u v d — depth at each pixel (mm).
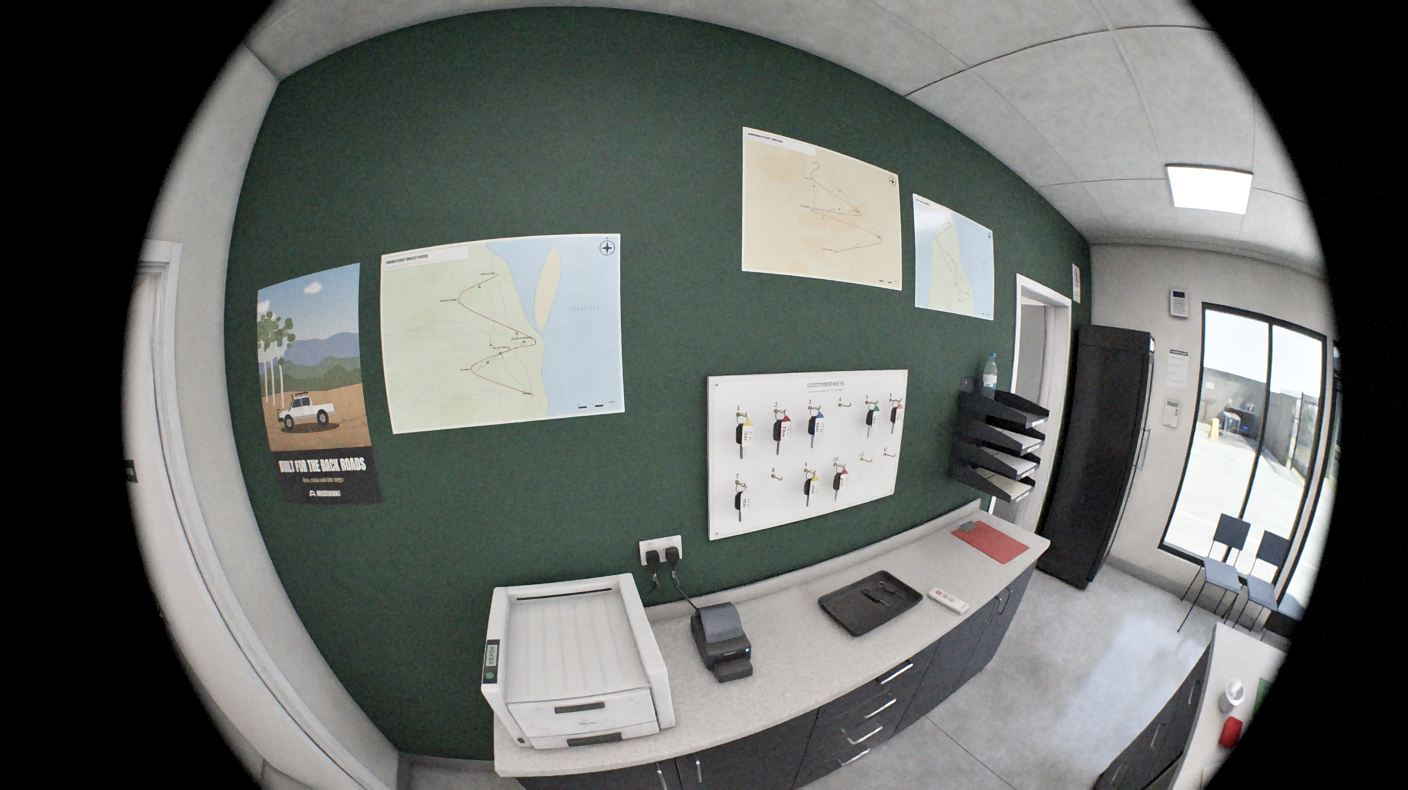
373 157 498
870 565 1295
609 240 804
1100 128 719
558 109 676
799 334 1049
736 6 670
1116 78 407
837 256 1054
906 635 914
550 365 806
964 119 1100
